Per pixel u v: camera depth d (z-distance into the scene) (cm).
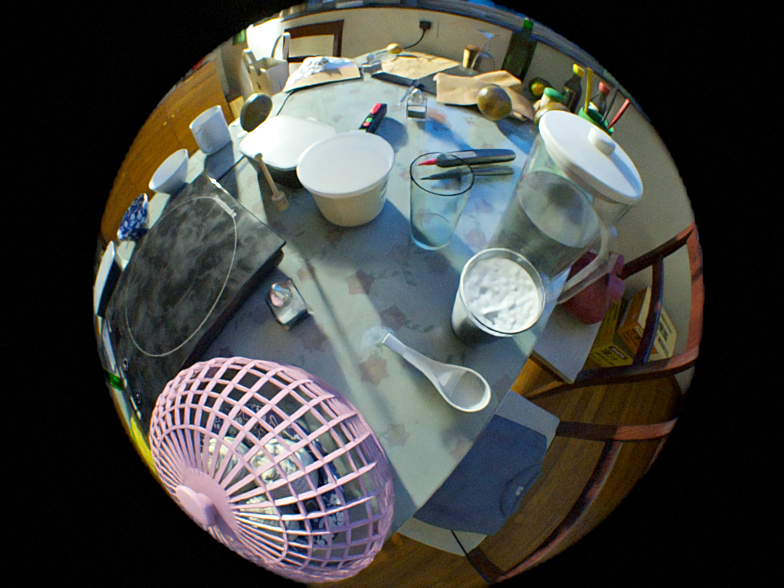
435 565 68.2
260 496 20.6
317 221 37.8
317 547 12.8
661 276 45.3
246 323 31.9
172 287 28.3
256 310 32.6
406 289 33.8
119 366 23.1
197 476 13.3
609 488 74.3
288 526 18.9
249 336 31.3
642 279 81.6
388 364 30.3
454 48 63.9
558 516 73.7
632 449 81.5
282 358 30.4
